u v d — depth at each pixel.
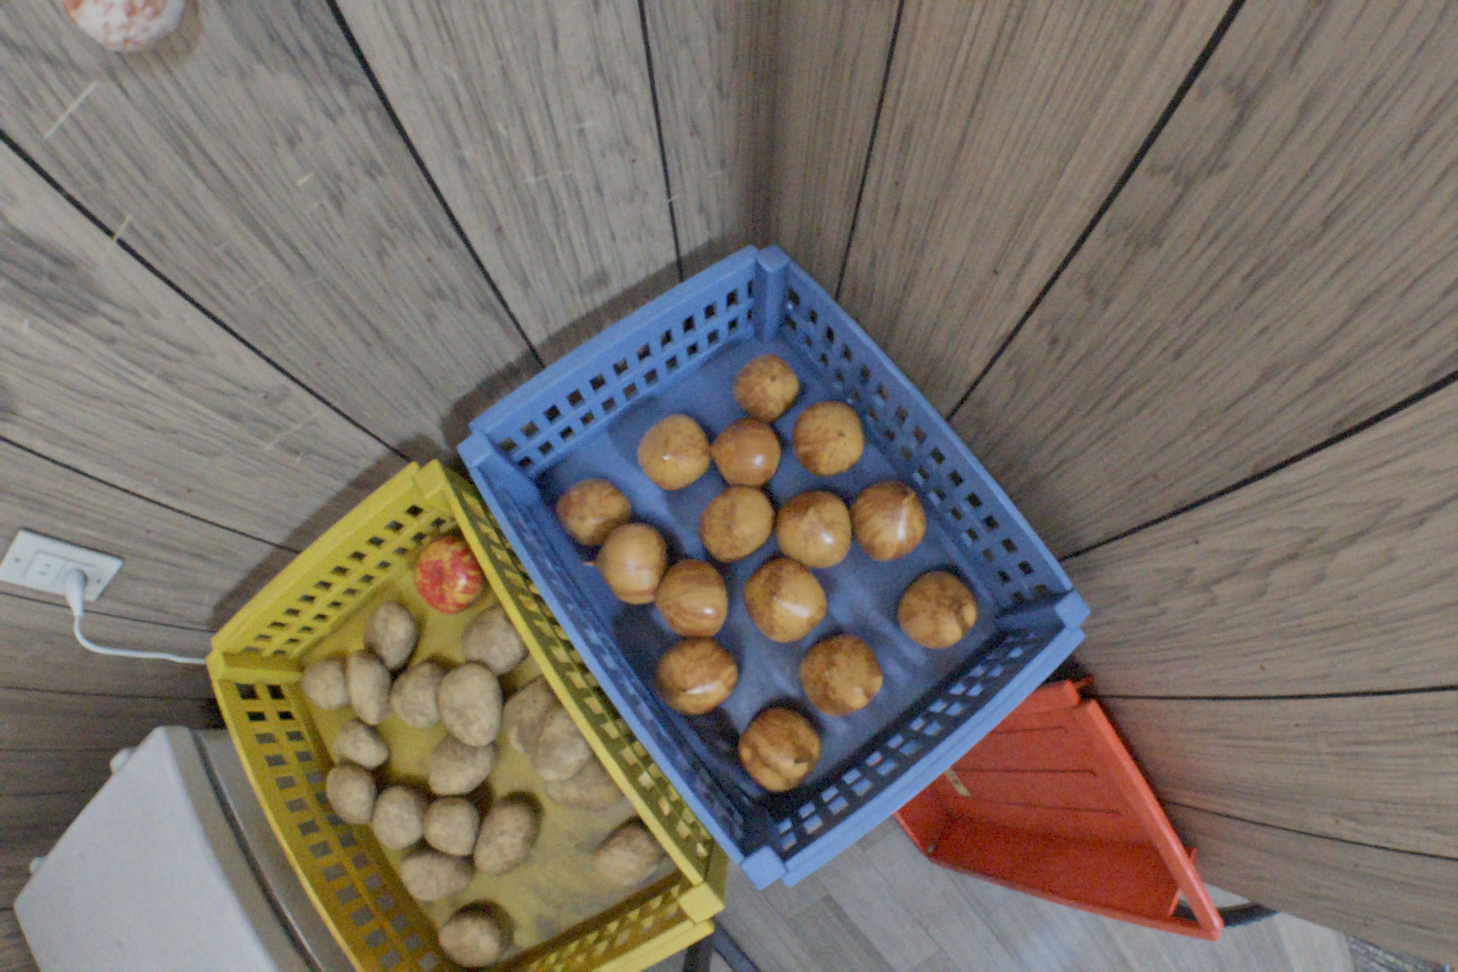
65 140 0.110
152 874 0.330
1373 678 0.222
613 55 0.326
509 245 0.434
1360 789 0.249
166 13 0.087
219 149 0.197
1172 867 0.441
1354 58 0.087
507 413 0.516
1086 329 0.341
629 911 0.516
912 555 0.633
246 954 0.320
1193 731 0.450
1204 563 0.349
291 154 0.237
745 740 0.540
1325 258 0.160
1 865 0.294
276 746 0.489
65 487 0.248
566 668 0.501
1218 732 0.412
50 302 0.162
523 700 0.545
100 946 0.287
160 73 0.132
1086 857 0.702
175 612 0.452
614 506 0.593
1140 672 0.497
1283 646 0.299
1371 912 0.241
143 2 0.074
